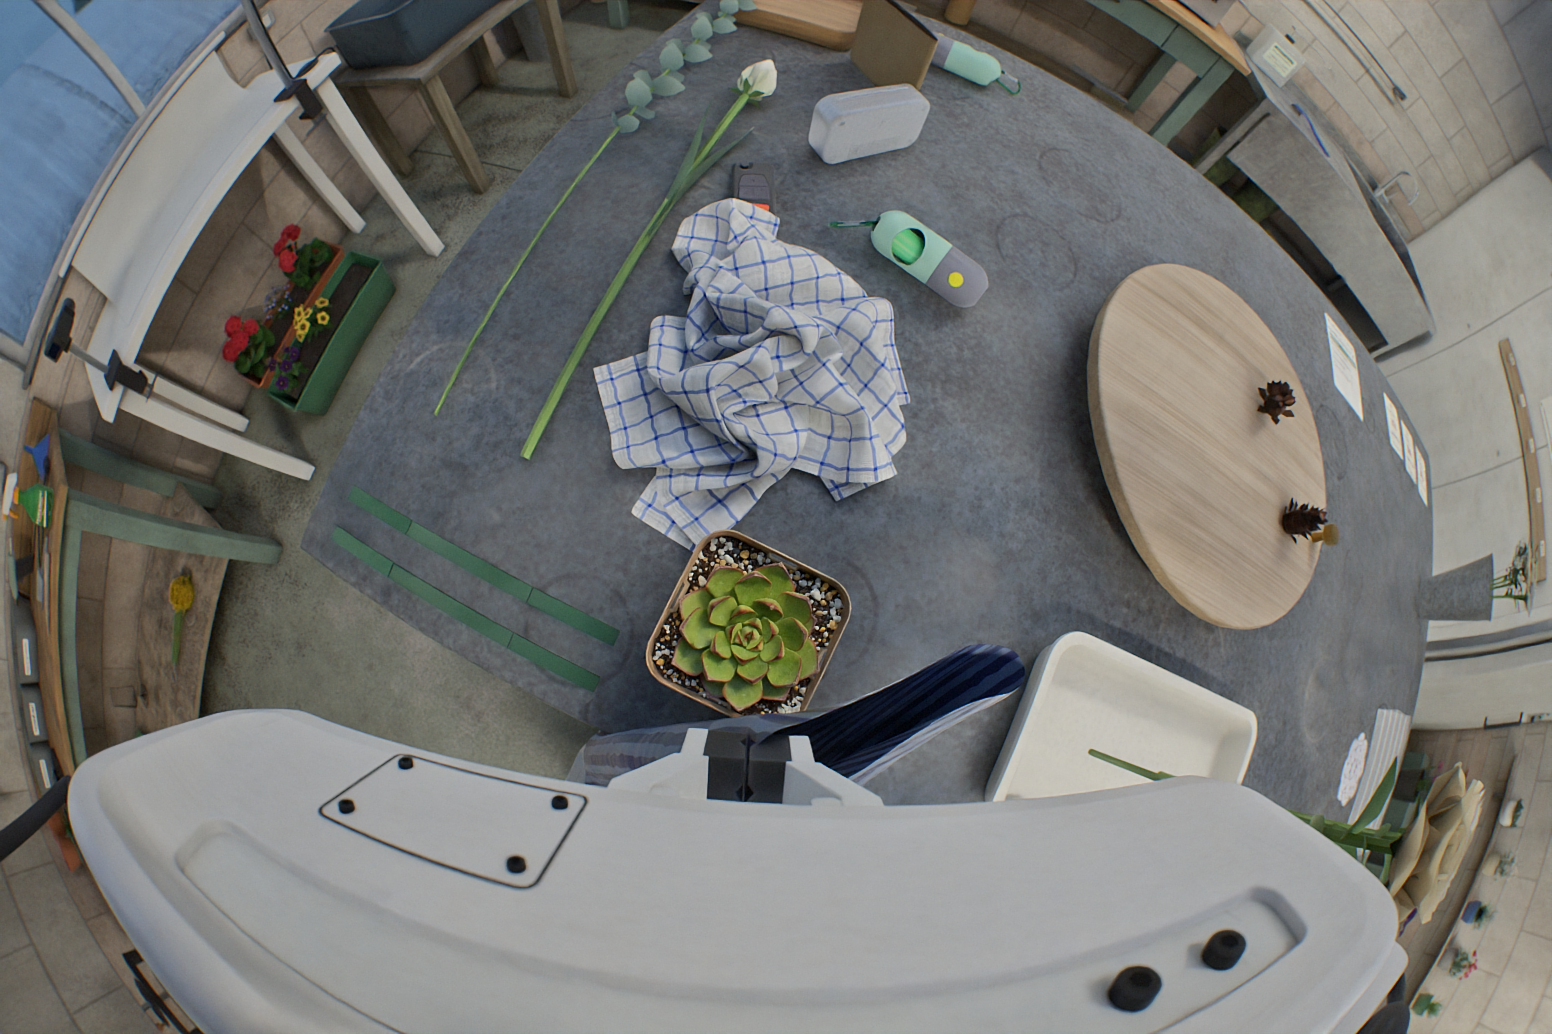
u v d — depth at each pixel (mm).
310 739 61
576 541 336
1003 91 458
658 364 339
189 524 755
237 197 750
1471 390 589
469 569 324
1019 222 419
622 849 57
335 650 1089
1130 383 343
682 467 335
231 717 53
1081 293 413
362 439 329
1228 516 336
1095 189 444
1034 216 423
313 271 1112
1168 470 335
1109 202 443
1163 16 739
